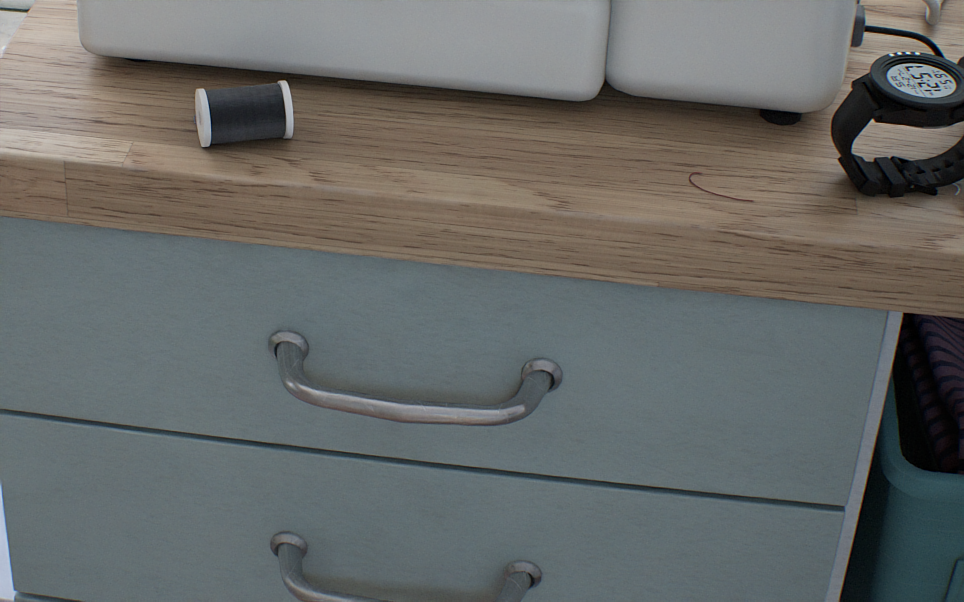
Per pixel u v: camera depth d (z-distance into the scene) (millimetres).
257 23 993
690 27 960
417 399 1013
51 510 1099
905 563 1081
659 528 1034
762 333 957
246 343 1012
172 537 1094
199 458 1059
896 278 910
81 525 1101
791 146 974
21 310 1025
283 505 1067
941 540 1066
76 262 1002
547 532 1047
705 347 967
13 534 1114
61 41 1051
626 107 1002
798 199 933
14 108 992
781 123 990
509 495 1038
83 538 1106
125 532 1098
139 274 1000
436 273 970
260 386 1026
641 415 996
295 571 1057
